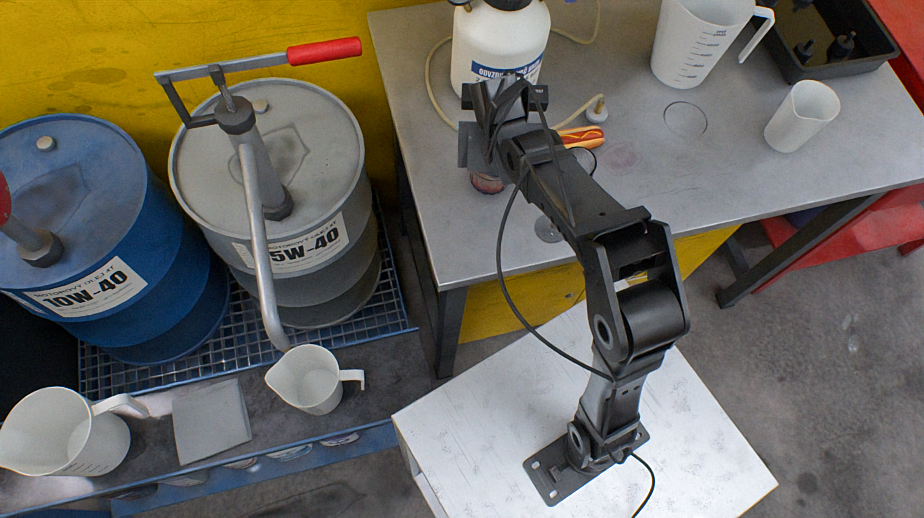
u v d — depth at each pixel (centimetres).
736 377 192.1
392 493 171.5
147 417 118.3
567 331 97.8
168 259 130.2
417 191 108.5
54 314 121.6
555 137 71.5
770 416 187.7
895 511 178.3
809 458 183.1
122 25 114.7
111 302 122.7
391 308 190.0
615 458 76.3
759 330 199.1
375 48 121.6
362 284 159.3
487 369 94.4
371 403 122.4
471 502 86.4
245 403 120.7
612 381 63.0
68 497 111.5
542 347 96.4
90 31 113.9
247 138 94.3
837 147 119.0
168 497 155.3
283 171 121.7
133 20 114.3
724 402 188.5
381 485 172.2
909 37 131.6
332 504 169.3
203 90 135.5
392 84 117.8
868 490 180.3
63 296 113.8
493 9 98.7
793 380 192.9
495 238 105.7
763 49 128.2
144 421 117.9
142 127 140.9
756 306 202.6
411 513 169.7
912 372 196.7
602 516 86.8
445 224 106.2
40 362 145.9
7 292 111.2
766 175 115.0
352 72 143.0
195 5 115.1
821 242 167.3
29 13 107.0
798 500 177.9
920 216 200.8
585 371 95.3
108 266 113.8
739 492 89.3
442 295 125.1
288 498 169.1
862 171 117.0
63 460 112.2
